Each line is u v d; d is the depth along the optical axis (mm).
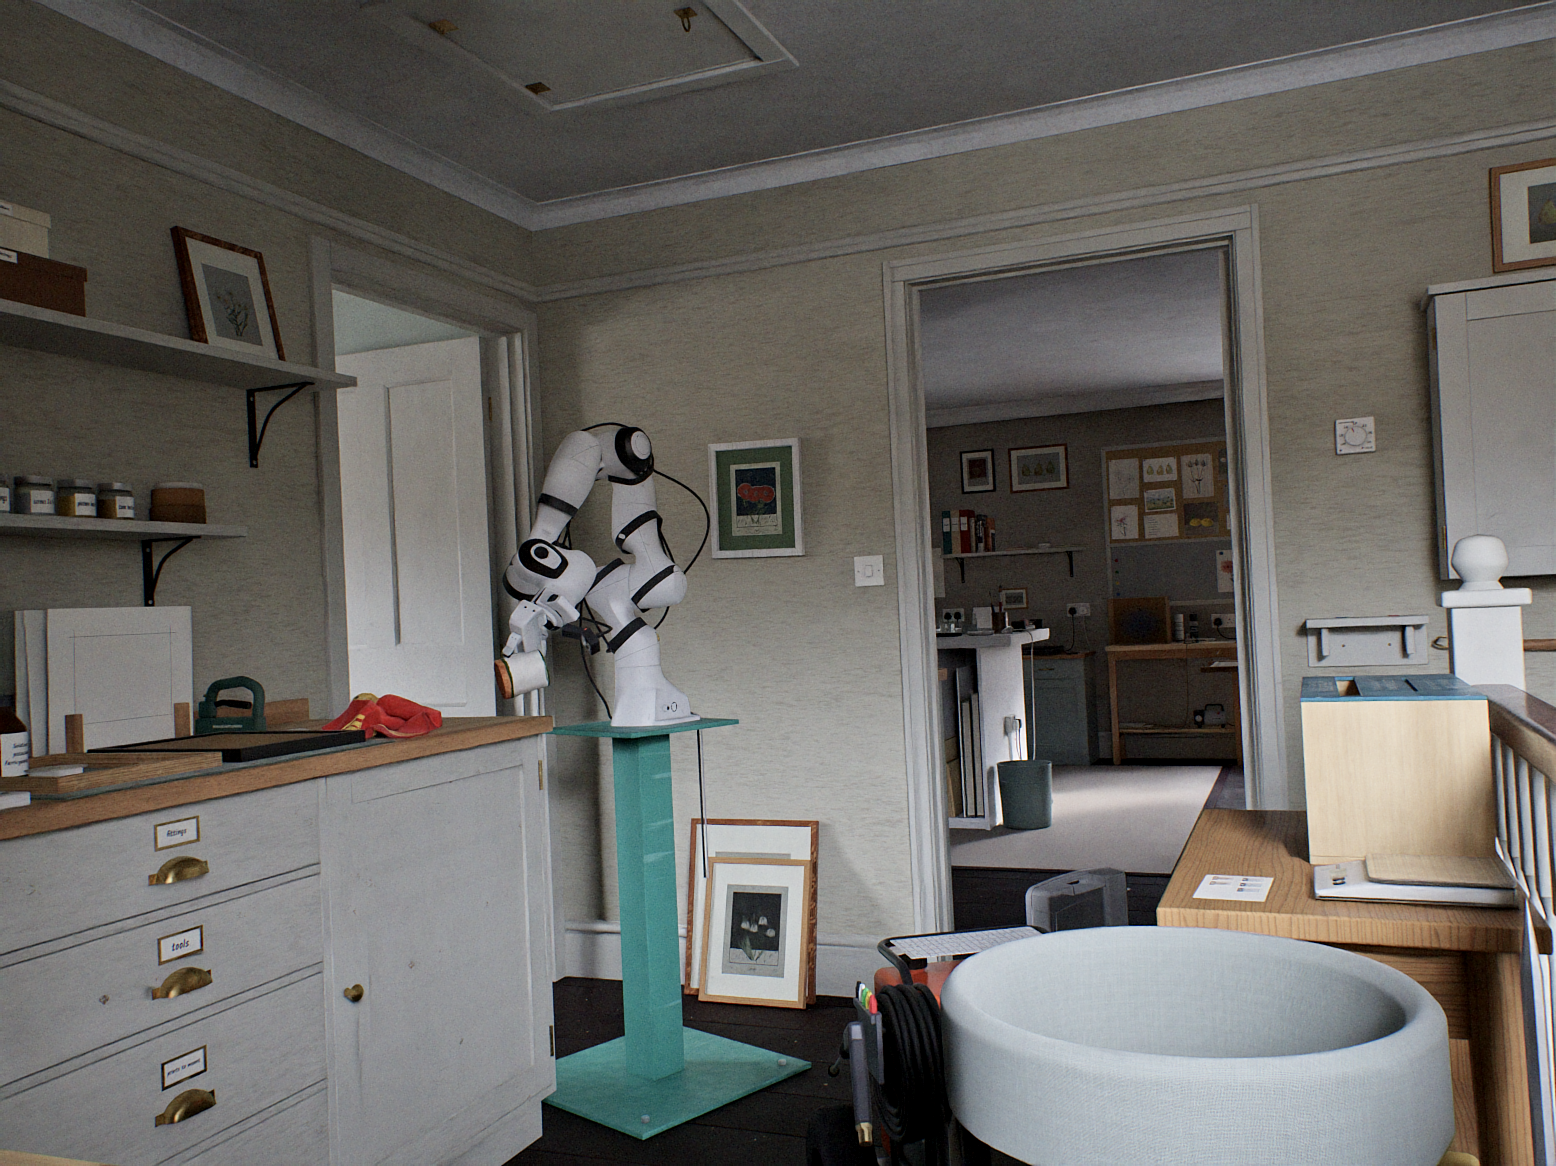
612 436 3092
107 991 1791
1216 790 7086
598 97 3212
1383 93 3171
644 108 3311
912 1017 1826
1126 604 8627
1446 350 2946
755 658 3811
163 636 2467
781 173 3758
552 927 3984
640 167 3742
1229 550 8412
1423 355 3139
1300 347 3242
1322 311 3223
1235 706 8090
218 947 1969
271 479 3014
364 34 2839
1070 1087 1020
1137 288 5536
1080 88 3325
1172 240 3349
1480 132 3073
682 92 3186
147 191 2738
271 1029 2059
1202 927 1413
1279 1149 970
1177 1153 980
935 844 3610
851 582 3695
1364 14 2994
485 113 3299
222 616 2860
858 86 3237
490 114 3307
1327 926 1366
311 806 2160
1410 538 3151
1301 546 3243
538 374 4056
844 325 3700
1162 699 8591
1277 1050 1297
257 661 2947
